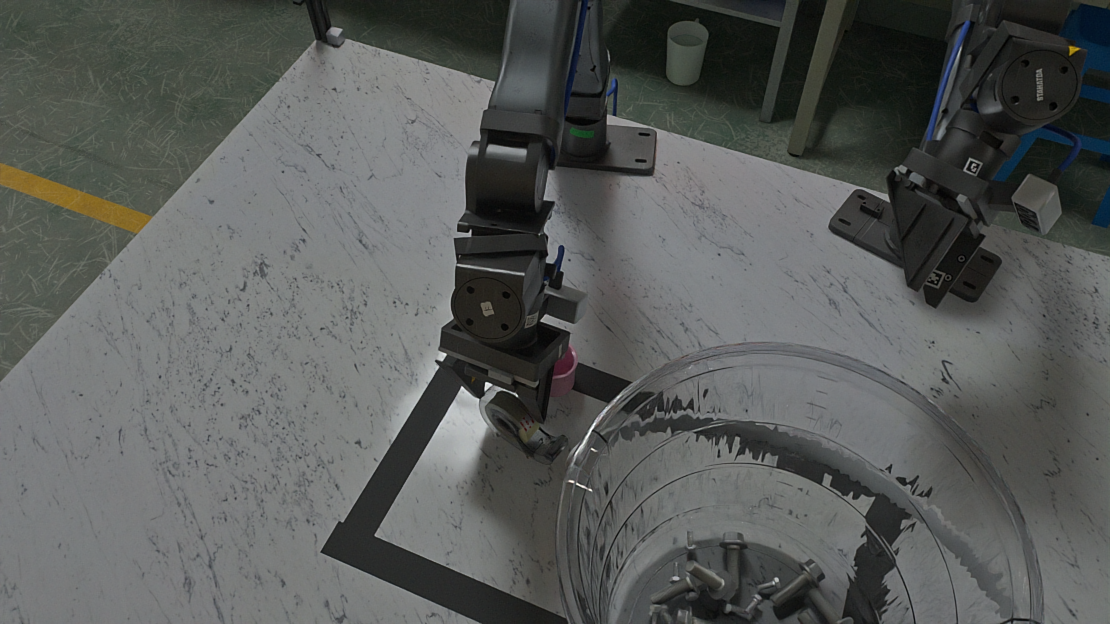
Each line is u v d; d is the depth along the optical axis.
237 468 0.920
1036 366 0.978
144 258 1.081
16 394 0.975
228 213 1.121
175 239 1.098
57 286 2.154
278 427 0.947
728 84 2.536
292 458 0.926
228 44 2.666
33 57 2.641
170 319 1.029
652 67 2.583
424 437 0.937
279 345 1.007
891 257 1.056
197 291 1.052
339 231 1.102
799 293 1.038
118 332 1.020
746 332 1.008
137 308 1.039
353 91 1.248
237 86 2.559
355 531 0.879
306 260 1.076
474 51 2.634
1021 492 0.894
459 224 0.725
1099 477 0.902
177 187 2.336
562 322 1.019
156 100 2.529
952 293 1.034
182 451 0.932
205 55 2.638
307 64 1.282
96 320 1.030
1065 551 0.859
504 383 0.800
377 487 0.906
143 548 0.873
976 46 0.791
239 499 0.901
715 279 1.052
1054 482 0.900
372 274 1.063
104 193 2.327
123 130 2.460
